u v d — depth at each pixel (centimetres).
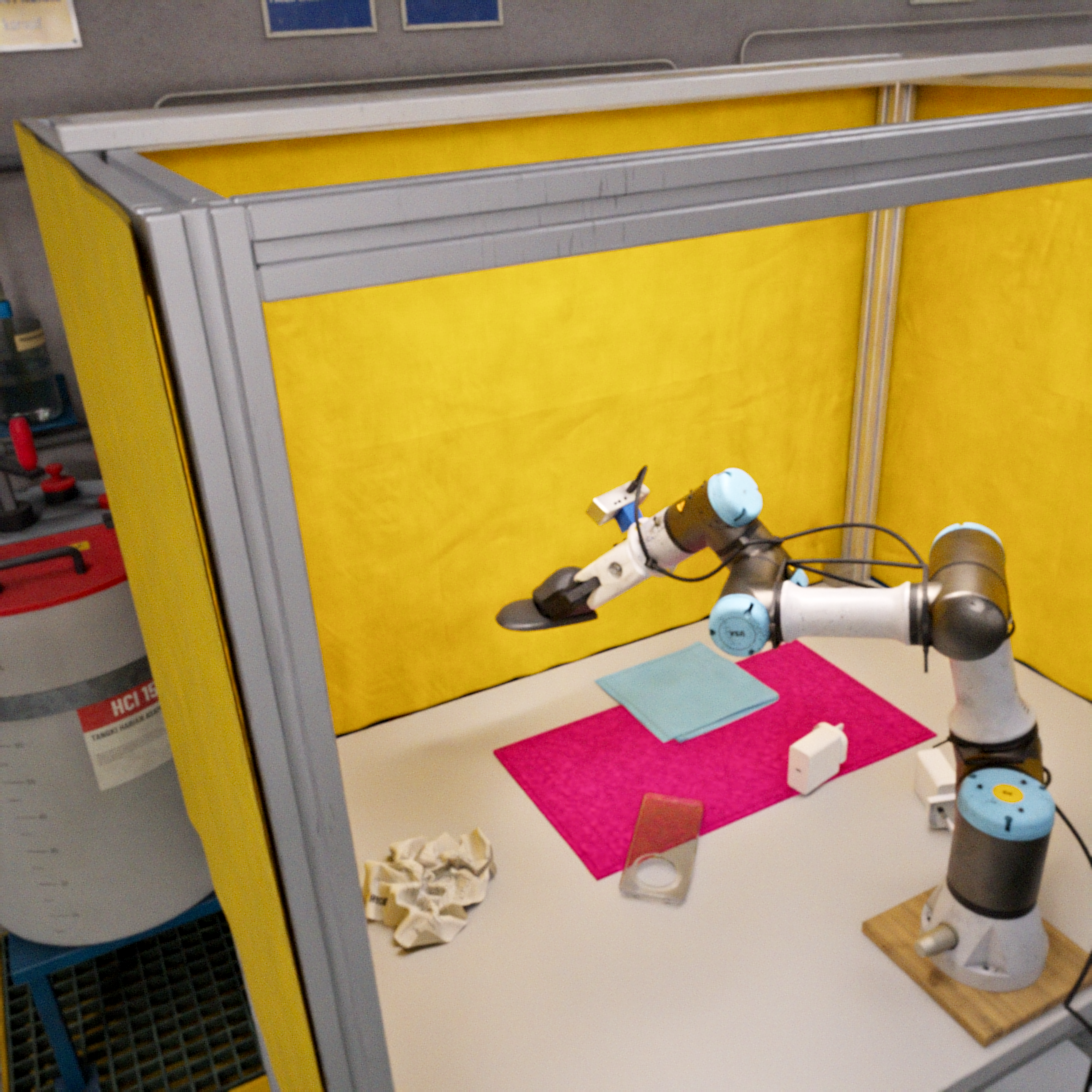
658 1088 103.4
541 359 150.3
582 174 49.3
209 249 43.8
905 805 138.3
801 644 174.1
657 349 158.6
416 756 152.7
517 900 126.6
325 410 138.6
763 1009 111.0
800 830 135.1
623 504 124.6
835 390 178.1
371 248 46.9
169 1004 201.1
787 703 159.4
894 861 129.4
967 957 109.7
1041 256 146.1
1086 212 138.6
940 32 248.3
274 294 44.8
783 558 114.0
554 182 48.8
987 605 98.4
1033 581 161.3
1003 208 149.8
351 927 59.9
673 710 158.4
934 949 109.2
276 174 124.7
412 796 144.8
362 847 136.1
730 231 54.2
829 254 166.9
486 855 130.2
